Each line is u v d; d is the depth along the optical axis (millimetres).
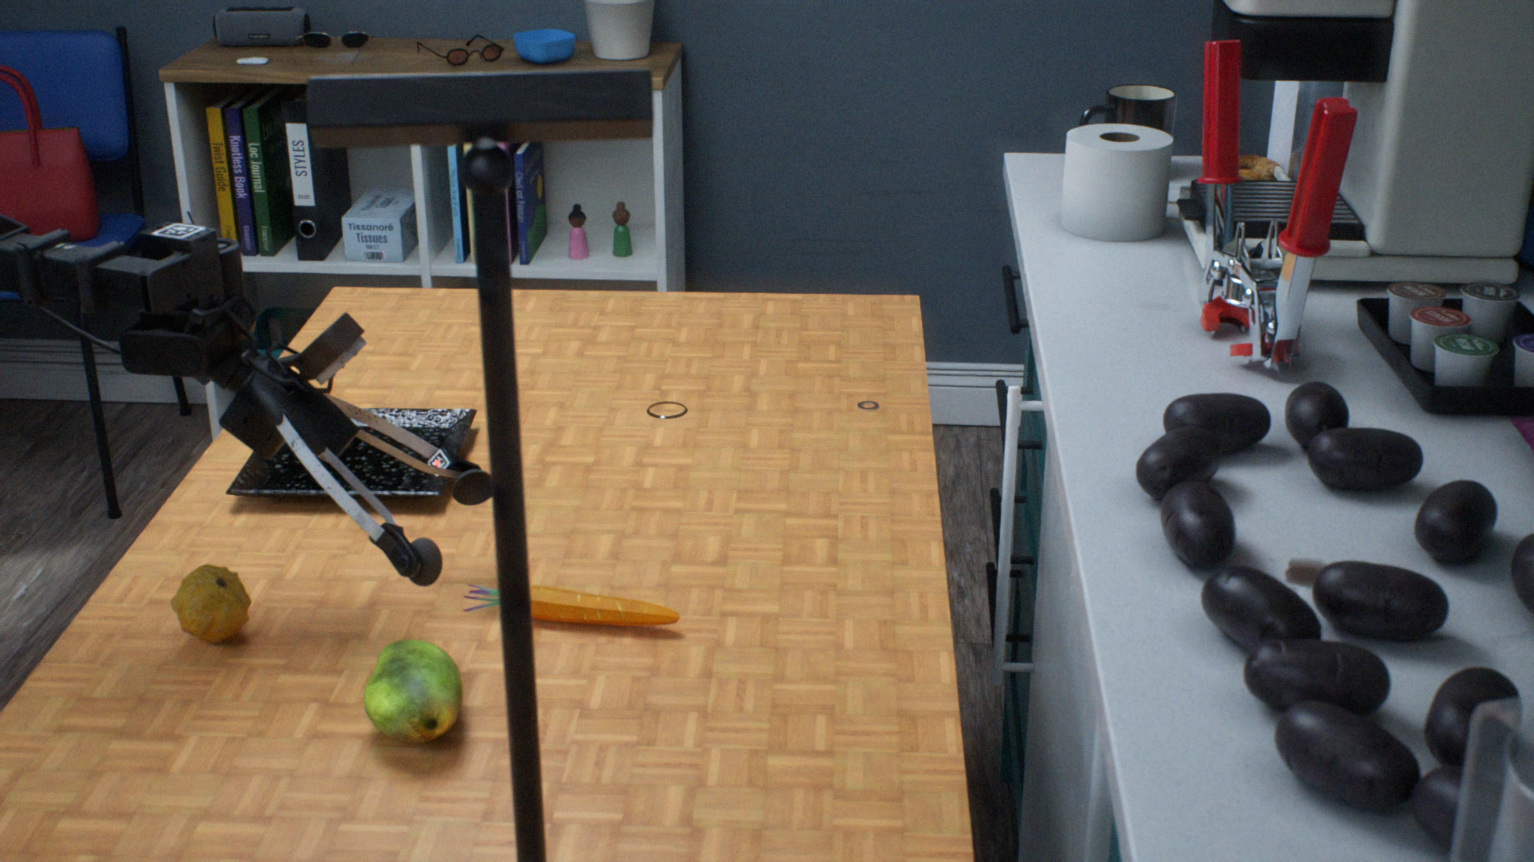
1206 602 1156
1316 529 1306
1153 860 956
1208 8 3373
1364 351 1625
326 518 1756
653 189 3557
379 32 3497
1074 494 1358
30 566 3177
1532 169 1714
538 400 2023
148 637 1550
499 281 946
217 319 1469
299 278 3684
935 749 1396
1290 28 1698
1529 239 1808
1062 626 1639
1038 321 1694
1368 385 1553
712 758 1385
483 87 906
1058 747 1644
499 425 979
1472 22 1660
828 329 2227
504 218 936
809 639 1547
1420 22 1663
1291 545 1283
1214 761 1039
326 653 1526
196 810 1324
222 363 1500
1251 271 1564
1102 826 1395
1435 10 1658
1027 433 2262
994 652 1915
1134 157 1875
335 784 1354
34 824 1308
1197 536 1223
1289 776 1026
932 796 1340
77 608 3042
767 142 3533
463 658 1519
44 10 3524
